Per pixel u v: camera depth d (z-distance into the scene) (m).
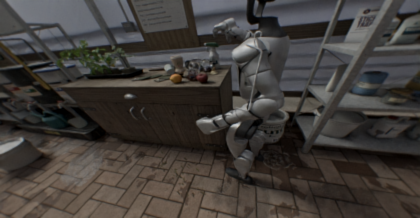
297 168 1.009
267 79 0.340
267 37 0.373
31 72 1.301
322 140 1.033
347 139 1.019
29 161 1.302
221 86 0.783
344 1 0.751
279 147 1.202
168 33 1.124
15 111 2.015
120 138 1.419
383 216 0.722
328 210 0.768
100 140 1.536
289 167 1.022
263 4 0.419
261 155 1.087
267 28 0.393
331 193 0.842
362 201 0.790
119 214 0.849
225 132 1.028
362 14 0.721
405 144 0.932
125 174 1.108
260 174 0.996
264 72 0.337
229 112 0.470
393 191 0.819
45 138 1.676
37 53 1.561
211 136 1.029
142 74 1.116
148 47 1.250
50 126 1.574
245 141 0.669
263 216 0.771
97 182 1.066
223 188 0.931
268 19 0.385
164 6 0.996
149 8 1.026
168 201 0.890
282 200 0.833
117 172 1.131
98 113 1.164
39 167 1.260
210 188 0.940
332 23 0.802
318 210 0.774
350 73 0.641
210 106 0.815
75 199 0.961
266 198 0.851
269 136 1.158
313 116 1.309
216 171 1.050
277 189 0.895
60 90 1.363
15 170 1.255
